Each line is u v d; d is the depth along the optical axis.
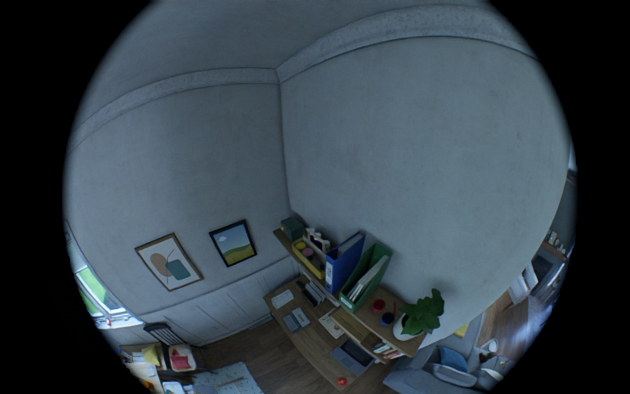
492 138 0.201
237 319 1.289
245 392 0.551
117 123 0.233
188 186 0.714
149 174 0.508
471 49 0.126
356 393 0.652
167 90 0.407
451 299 0.374
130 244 0.443
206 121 0.665
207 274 0.941
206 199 0.820
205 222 0.853
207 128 0.686
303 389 0.736
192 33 0.173
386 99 0.415
